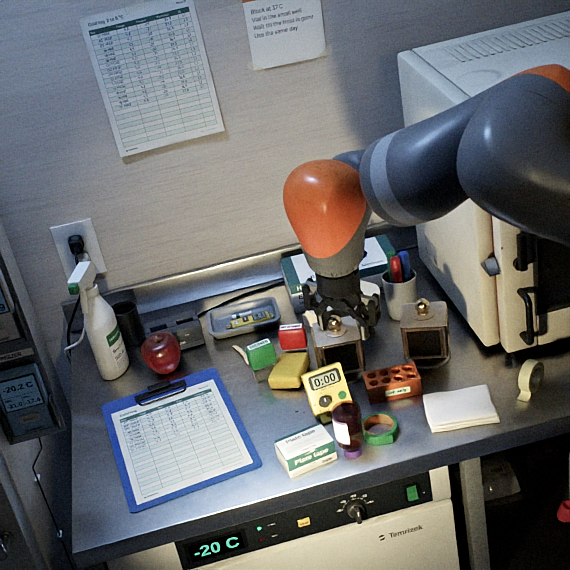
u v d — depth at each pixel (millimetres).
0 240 1793
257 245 2046
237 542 1573
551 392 1596
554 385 1610
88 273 1763
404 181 1264
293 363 1744
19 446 1521
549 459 2026
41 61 1772
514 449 2070
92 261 1784
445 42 1797
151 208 1955
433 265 1916
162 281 2023
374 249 1980
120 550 1481
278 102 1903
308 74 1888
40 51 1763
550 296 1736
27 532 1434
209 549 1568
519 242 1538
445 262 1820
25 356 1394
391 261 1796
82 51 1778
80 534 1497
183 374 1826
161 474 1581
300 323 1910
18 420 1421
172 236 1995
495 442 1534
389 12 1862
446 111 1268
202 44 1816
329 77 1900
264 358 1738
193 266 2039
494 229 1568
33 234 1930
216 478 1549
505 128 1099
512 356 1698
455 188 1263
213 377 1795
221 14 1798
